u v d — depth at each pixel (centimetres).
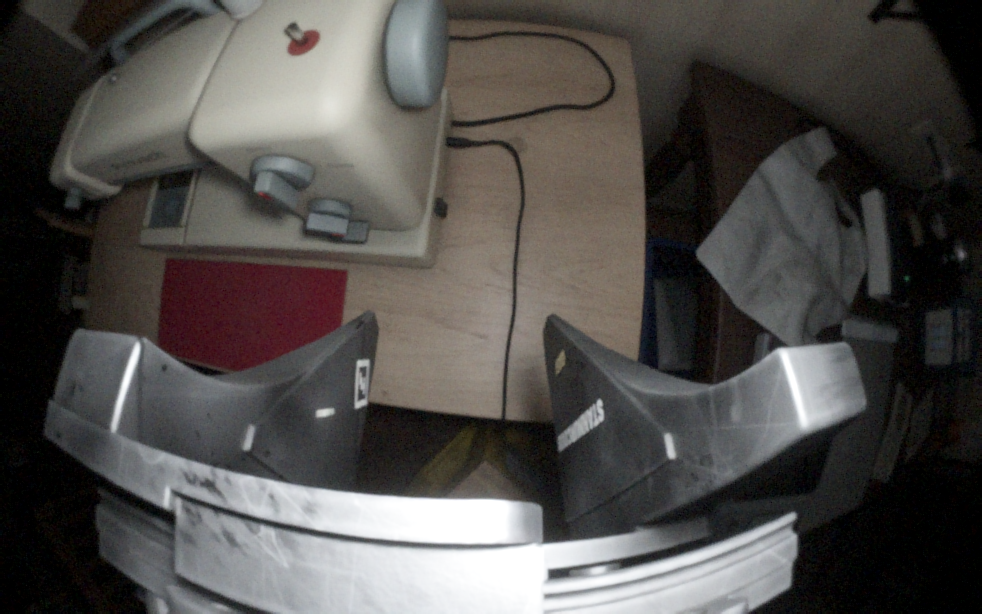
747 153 41.6
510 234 43.1
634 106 43.1
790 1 21.2
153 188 39.6
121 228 48.3
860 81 24.7
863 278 37.6
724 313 40.6
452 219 43.7
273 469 6.4
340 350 10.5
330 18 15.8
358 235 32.0
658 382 7.7
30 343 140.8
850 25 16.0
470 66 45.0
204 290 45.4
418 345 43.0
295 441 7.5
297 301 44.2
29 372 139.8
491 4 43.4
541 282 42.5
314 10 16.0
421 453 115.3
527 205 43.2
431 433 115.5
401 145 24.3
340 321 43.6
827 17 18.5
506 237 43.1
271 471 6.5
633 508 7.0
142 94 17.0
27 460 109.5
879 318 37.4
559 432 12.6
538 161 43.5
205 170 38.8
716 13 32.3
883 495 90.3
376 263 42.0
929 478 76.8
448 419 115.5
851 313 38.4
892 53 12.5
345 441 11.1
